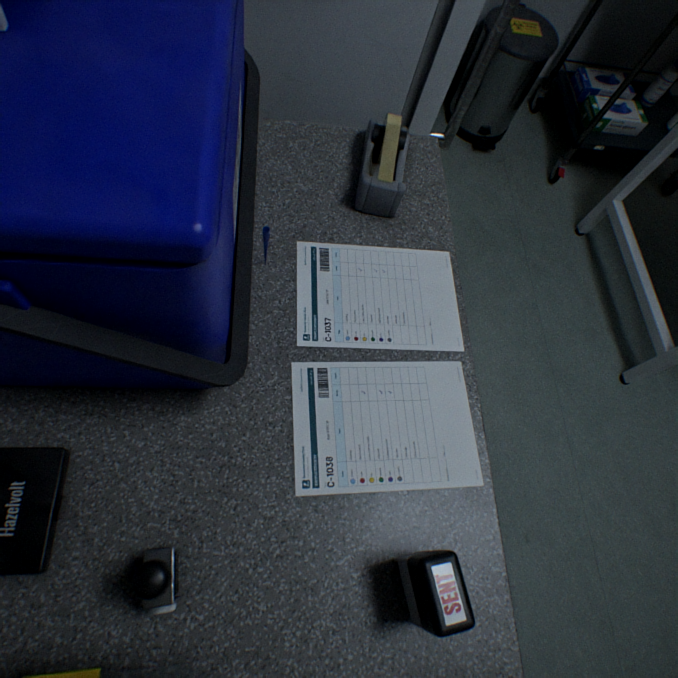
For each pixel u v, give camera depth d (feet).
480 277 5.801
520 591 4.393
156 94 0.934
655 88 6.447
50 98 0.886
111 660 1.302
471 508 1.635
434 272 2.015
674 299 6.174
